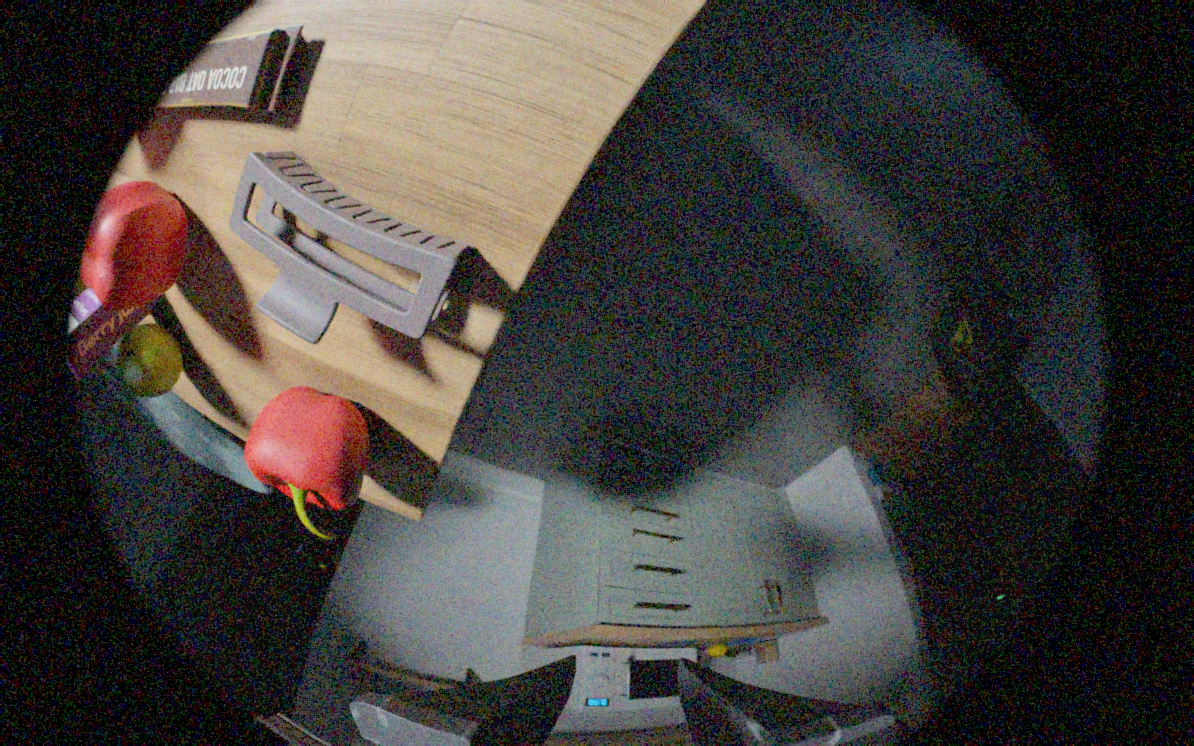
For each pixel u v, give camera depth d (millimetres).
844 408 1415
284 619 2659
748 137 777
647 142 817
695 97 720
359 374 181
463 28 76
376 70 83
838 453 1597
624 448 1571
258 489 406
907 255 927
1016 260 623
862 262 974
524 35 79
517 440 1616
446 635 1022
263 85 67
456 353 168
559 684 78
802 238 953
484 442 1642
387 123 98
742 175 853
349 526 2682
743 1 493
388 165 110
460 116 99
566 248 1033
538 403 1453
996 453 1366
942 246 873
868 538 1206
